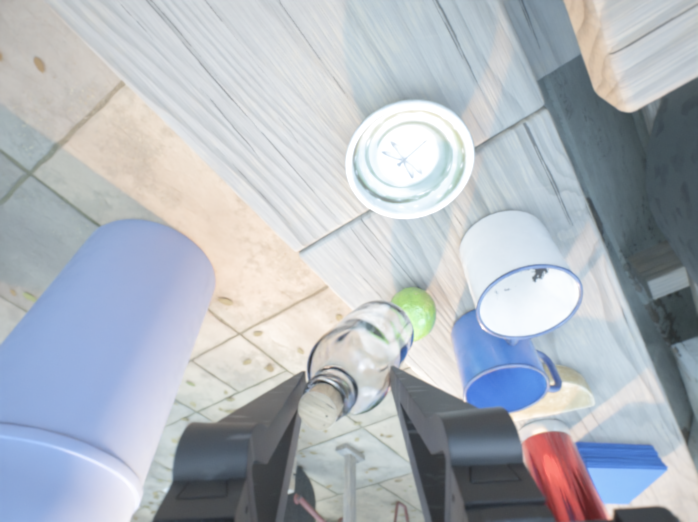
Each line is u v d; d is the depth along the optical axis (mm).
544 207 367
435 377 520
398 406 171
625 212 748
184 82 301
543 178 349
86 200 1343
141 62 293
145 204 1353
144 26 279
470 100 310
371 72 297
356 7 272
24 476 777
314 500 2412
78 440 861
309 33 282
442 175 336
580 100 620
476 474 105
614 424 591
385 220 375
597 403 558
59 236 1433
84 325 1036
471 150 309
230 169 344
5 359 953
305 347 1799
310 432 2235
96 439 893
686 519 811
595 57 189
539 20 424
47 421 854
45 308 1078
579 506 488
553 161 339
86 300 1094
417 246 393
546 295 370
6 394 873
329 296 1610
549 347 485
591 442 621
